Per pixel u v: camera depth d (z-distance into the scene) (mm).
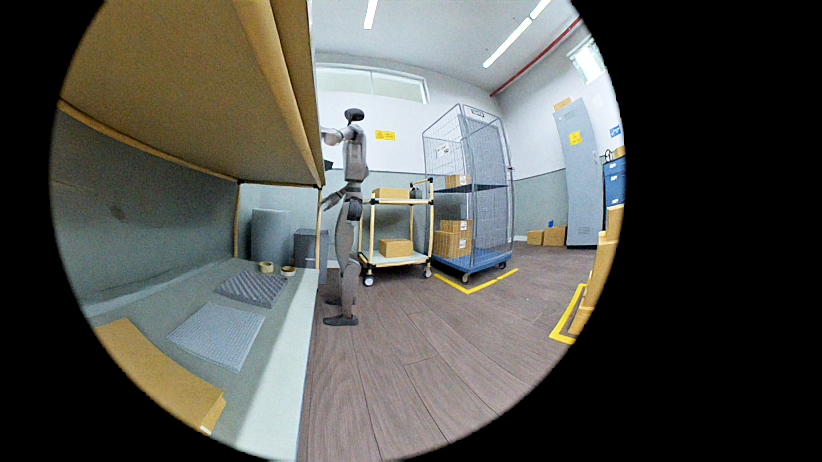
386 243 1425
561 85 739
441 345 442
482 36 1304
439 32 1539
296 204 1817
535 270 694
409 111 2108
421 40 1762
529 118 1624
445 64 2082
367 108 2075
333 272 1562
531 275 664
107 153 211
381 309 877
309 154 451
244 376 189
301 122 287
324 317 794
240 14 78
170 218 568
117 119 181
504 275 900
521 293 536
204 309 419
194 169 767
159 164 503
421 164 1977
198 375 118
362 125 2026
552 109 1070
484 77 2042
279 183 1261
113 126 201
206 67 151
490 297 687
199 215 808
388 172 1935
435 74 2296
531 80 1370
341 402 220
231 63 155
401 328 653
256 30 96
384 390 262
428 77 2266
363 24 1673
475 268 980
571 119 608
